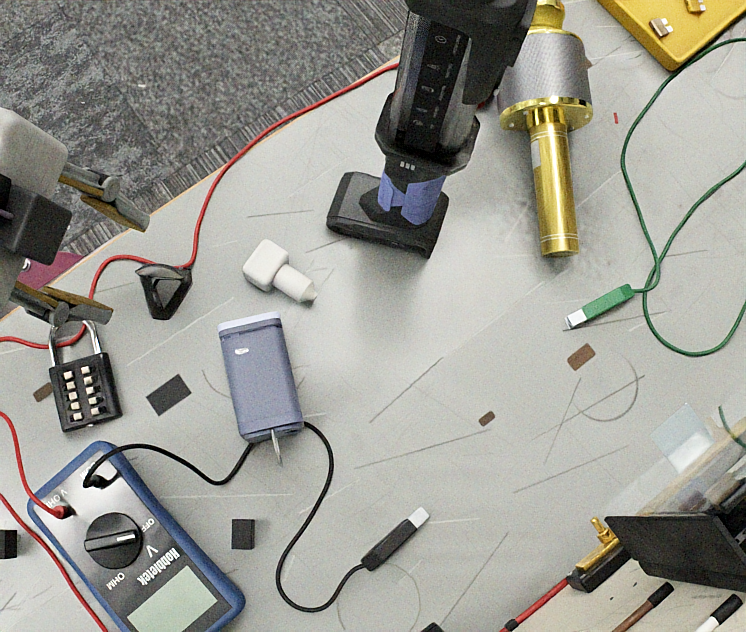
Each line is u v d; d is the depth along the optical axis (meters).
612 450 0.644
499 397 0.650
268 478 0.625
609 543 0.556
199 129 1.616
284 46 1.670
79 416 0.609
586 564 0.550
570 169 0.663
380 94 0.706
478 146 0.699
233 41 1.667
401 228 0.637
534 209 0.688
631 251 0.685
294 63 1.661
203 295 0.656
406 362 0.652
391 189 0.570
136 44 1.655
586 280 0.676
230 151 1.608
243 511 0.618
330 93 1.649
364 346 0.653
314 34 1.680
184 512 0.616
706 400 0.658
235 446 0.630
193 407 0.635
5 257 0.404
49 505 0.577
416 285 0.667
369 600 0.608
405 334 0.657
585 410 0.651
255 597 0.604
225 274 0.661
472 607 0.610
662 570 0.450
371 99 0.704
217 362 0.644
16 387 0.630
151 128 1.611
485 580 0.616
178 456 0.593
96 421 0.615
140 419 0.630
